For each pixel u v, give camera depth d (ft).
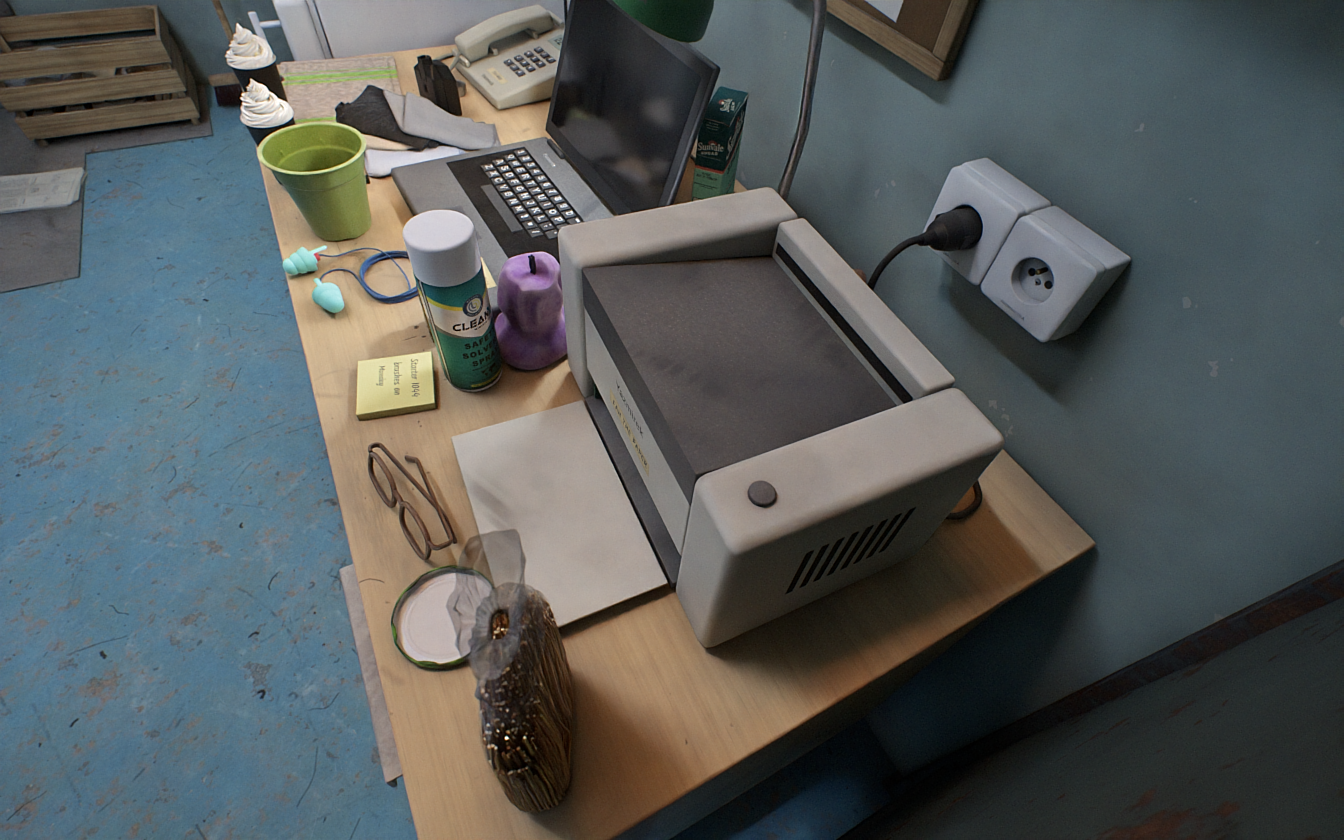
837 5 2.251
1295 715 0.914
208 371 5.281
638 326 1.651
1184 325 1.641
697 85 2.249
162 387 5.140
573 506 1.917
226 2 7.716
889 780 3.770
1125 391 1.835
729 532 1.275
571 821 1.464
